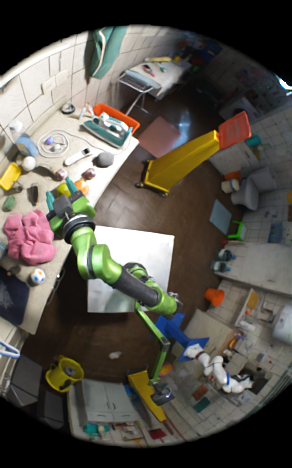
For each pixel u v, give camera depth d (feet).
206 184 6.690
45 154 1.865
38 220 1.837
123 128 1.892
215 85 5.495
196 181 6.454
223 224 7.149
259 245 5.279
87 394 3.639
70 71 1.191
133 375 5.120
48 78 0.993
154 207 5.721
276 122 2.897
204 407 2.894
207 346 4.680
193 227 6.416
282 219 5.191
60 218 0.870
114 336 5.286
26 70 0.551
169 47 2.211
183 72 3.548
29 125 1.530
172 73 2.712
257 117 5.450
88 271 0.748
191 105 6.492
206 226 6.704
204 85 5.732
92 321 4.978
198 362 4.459
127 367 5.521
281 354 2.375
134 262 2.988
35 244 1.738
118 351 5.354
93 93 2.416
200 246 6.597
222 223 7.117
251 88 4.339
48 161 1.897
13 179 1.686
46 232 1.859
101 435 1.678
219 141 2.448
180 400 4.177
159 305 1.079
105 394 4.073
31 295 1.858
